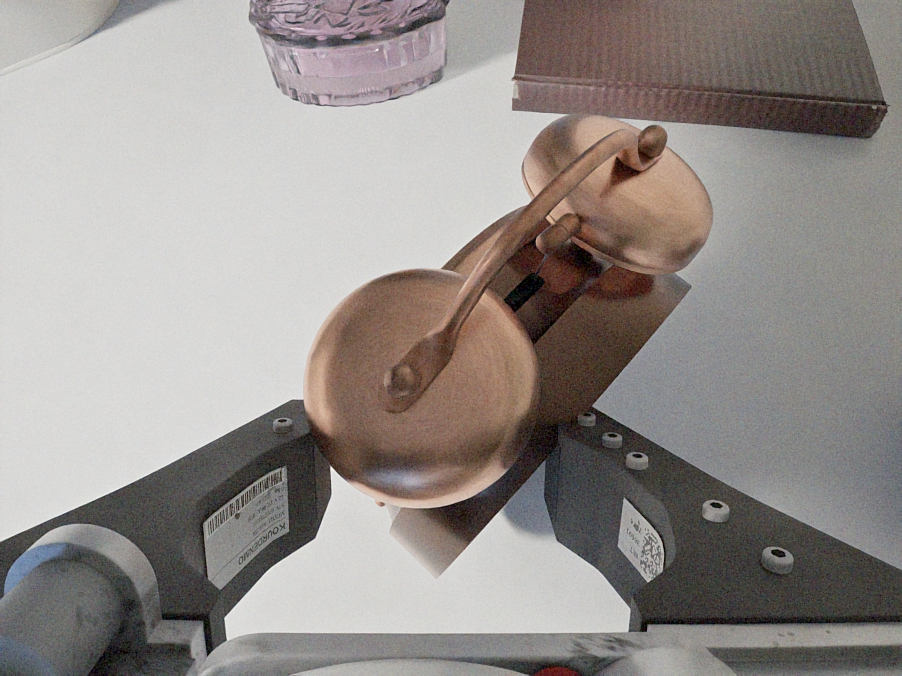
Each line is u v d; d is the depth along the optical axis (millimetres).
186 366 276
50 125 363
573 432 134
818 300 283
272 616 222
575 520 133
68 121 364
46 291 300
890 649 73
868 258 295
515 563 229
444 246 306
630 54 345
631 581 116
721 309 283
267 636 57
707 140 338
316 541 235
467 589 225
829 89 327
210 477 111
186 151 347
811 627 76
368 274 299
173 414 264
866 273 290
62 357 281
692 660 53
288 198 326
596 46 349
